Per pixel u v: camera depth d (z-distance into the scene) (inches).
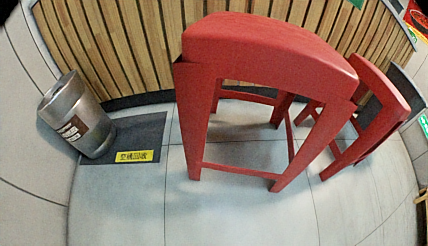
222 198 19.57
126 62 17.22
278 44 4.75
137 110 27.36
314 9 9.90
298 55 4.77
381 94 7.93
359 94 17.44
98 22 9.34
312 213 18.24
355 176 21.01
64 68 12.78
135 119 25.94
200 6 11.60
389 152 24.56
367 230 15.26
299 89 6.22
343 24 10.16
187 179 20.74
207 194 19.79
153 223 17.45
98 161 21.31
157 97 26.69
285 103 20.39
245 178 21.02
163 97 26.95
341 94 5.48
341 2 6.87
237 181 20.78
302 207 18.79
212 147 23.36
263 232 17.29
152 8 10.62
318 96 6.17
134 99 25.99
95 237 15.08
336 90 5.43
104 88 20.52
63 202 15.48
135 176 20.59
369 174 21.12
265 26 6.42
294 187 20.34
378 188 19.28
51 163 13.75
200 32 4.99
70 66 13.19
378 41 8.96
